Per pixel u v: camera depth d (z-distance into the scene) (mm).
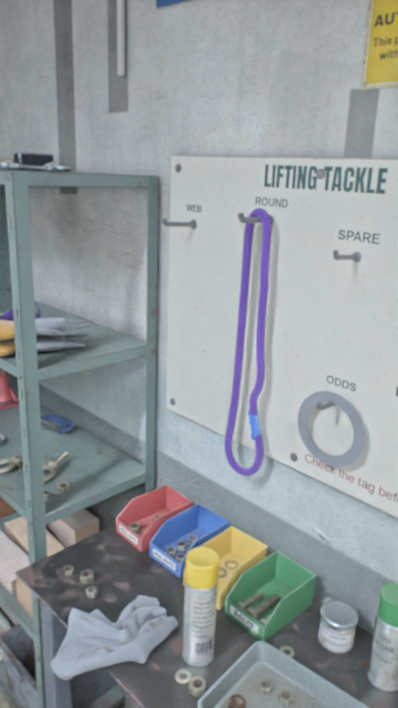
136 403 1756
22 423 1394
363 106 1055
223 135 1309
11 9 1852
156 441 1718
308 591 1296
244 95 1245
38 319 1479
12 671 1762
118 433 1861
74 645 1186
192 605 1106
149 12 1406
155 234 1509
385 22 996
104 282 1760
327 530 1304
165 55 1394
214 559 1101
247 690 1095
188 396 1541
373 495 1174
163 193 1491
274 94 1189
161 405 1667
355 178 1072
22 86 1890
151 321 1573
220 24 1257
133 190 1577
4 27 1903
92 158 1686
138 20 1439
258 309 1245
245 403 1391
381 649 1091
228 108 1284
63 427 1937
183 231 1436
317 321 1194
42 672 1605
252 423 1320
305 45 1117
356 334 1133
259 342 1263
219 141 1321
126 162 1576
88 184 1337
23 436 1403
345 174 1085
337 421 1204
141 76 1469
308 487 1321
